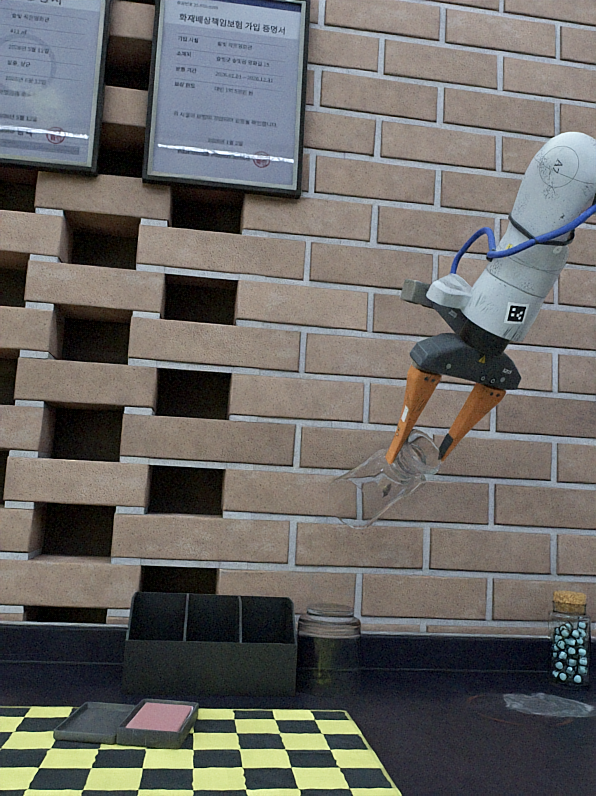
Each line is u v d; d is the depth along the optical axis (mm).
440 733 723
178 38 1027
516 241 702
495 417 1051
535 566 1030
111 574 943
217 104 1026
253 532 978
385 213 1059
